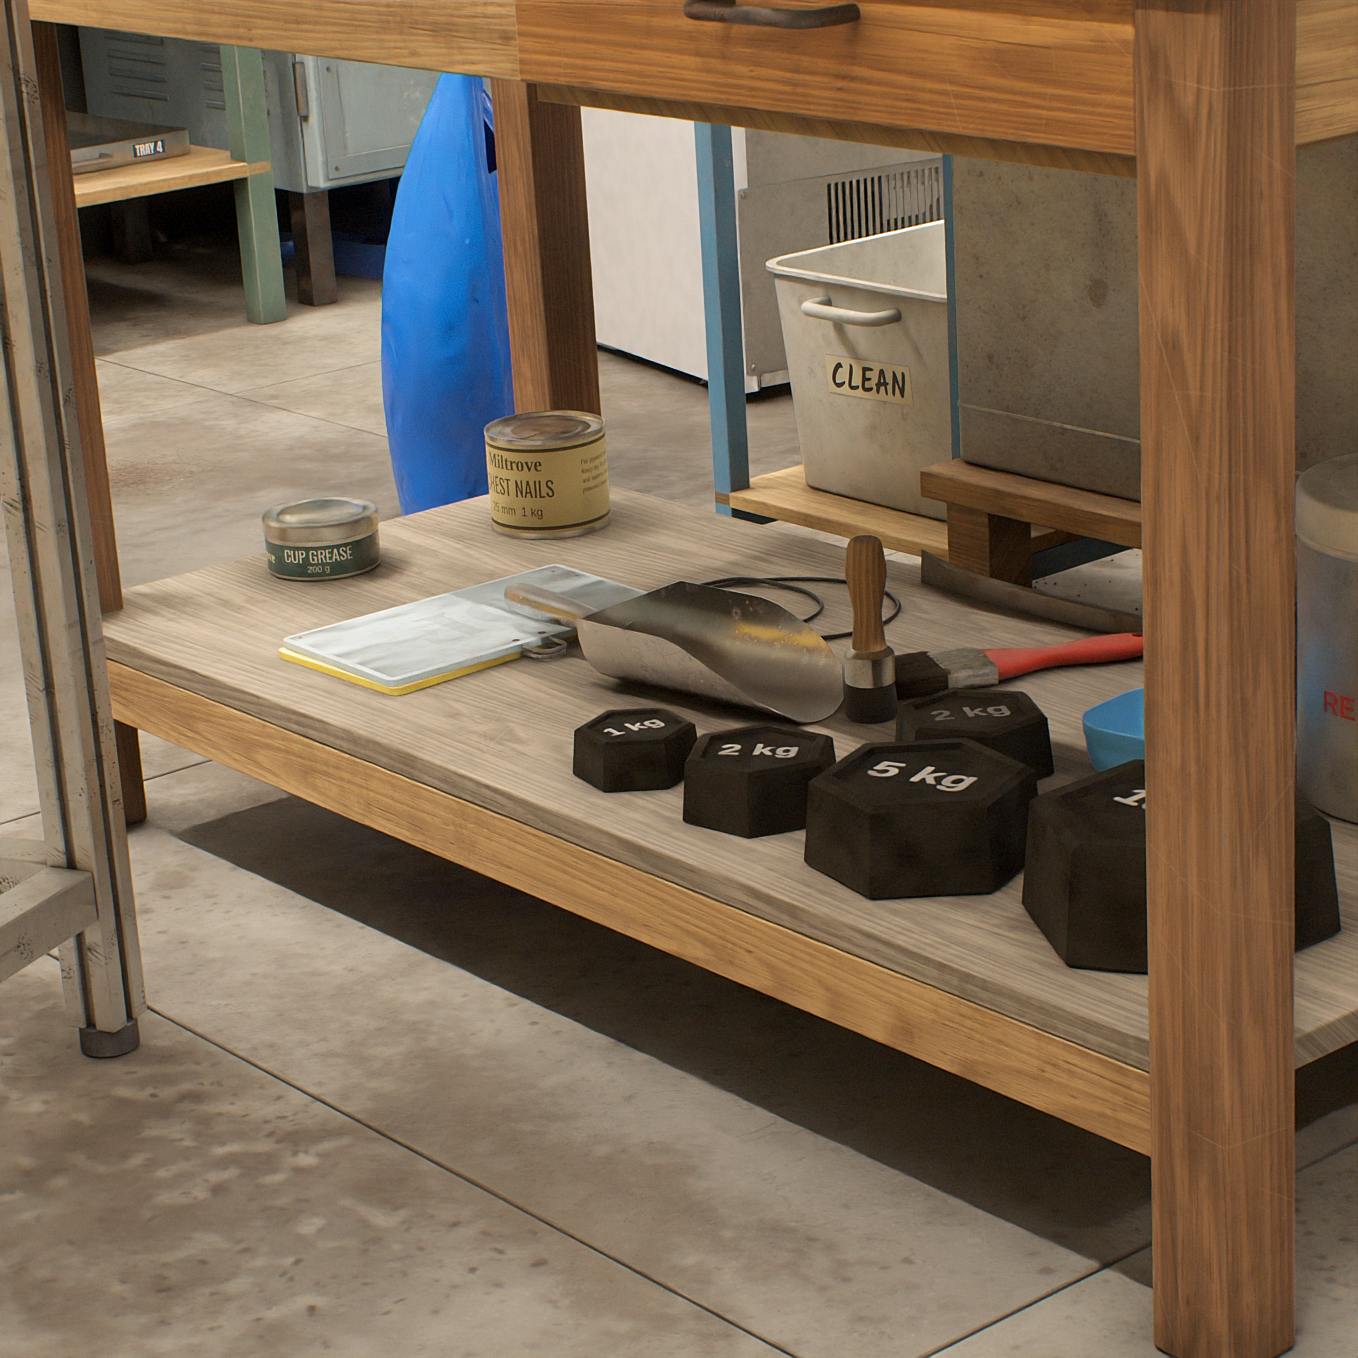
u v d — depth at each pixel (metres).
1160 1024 1.758
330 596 2.650
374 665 2.435
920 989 1.919
